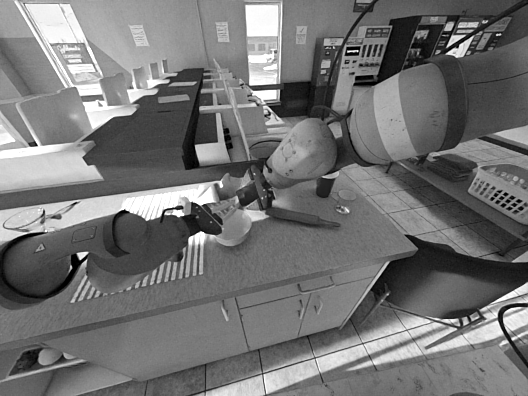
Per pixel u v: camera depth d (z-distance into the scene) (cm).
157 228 43.2
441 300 86.0
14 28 304.6
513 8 22.7
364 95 31.4
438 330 122.7
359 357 113.0
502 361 47.6
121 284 38.8
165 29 342.2
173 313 62.6
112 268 36.4
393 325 125.4
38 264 32.8
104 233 35.1
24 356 74.4
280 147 45.4
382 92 28.5
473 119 24.6
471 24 374.9
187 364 99.8
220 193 83.9
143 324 62.8
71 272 43.4
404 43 379.9
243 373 108.6
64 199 88.6
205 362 104.6
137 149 83.1
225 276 58.6
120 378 100.8
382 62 435.7
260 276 58.4
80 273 60.4
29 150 83.5
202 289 55.7
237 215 72.2
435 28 397.0
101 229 35.9
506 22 394.4
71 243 33.9
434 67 25.2
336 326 117.6
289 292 72.1
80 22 315.6
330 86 427.8
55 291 38.7
